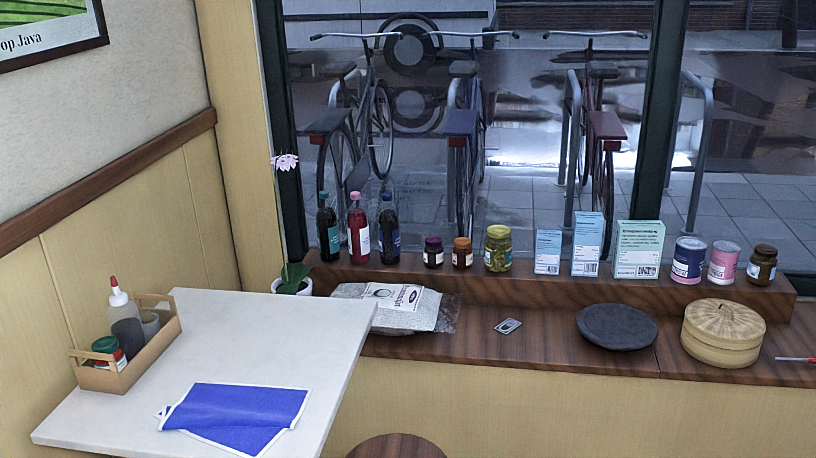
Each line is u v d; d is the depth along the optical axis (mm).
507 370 1690
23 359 1203
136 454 1139
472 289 1888
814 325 1735
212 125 1901
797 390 1561
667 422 1673
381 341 1749
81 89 1342
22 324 1198
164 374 1338
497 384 1716
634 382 1636
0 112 1125
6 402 1162
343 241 3446
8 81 1140
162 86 1657
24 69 1177
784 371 1558
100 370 1258
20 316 1192
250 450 1126
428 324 1684
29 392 1221
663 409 1657
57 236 1286
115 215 1478
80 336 1369
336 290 1850
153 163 1628
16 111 1163
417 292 1811
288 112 1926
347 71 3277
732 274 1754
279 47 1832
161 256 1685
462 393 1751
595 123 2974
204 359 1384
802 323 1746
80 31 1308
